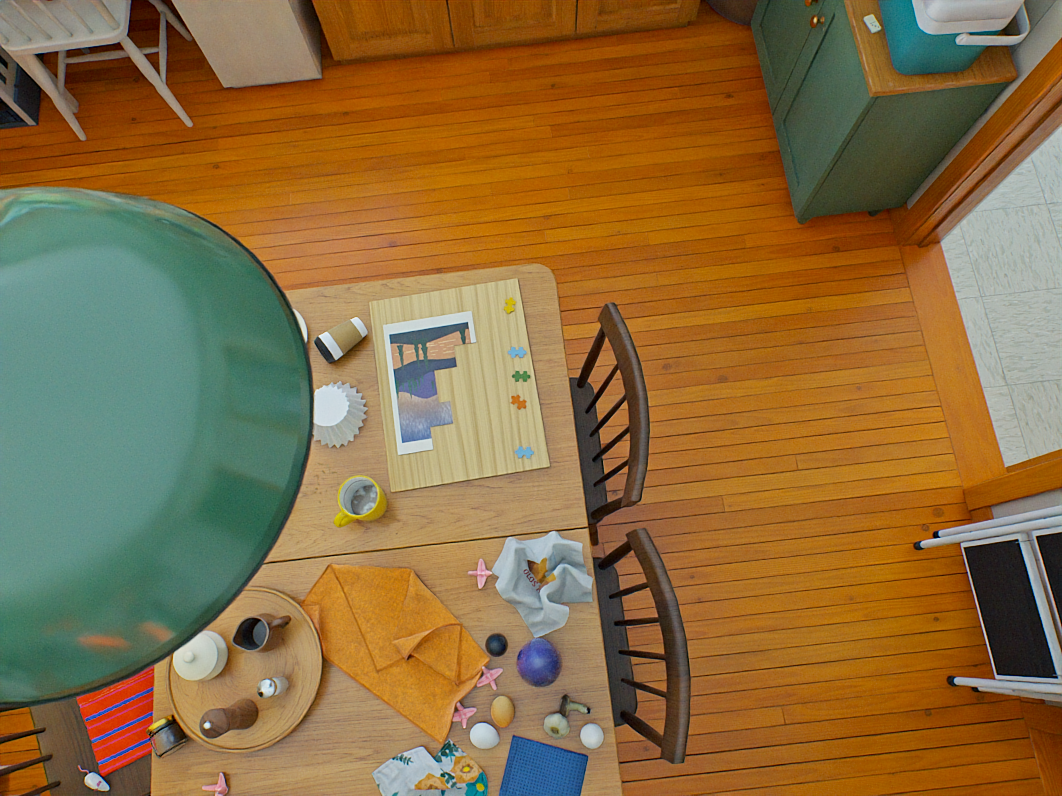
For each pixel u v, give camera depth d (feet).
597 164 8.654
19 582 1.410
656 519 7.547
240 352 1.632
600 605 5.913
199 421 1.527
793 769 6.894
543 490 5.180
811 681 7.092
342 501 4.951
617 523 7.547
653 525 7.530
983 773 6.836
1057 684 5.873
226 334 1.620
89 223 1.610
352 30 8.431
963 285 8.112
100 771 5.680
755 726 7.002
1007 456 7.602
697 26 9.122
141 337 1.509
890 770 6.867
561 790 4.639
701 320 8.100
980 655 7.106
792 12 7.600
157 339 1.522
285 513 1.718
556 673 4.557
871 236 8.301
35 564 1.410
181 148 8.890
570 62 9.042
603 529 7.535
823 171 7.230
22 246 1.527
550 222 8.474
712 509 7.554
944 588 7.279
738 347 8.005
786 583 7.338
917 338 7.968
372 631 4.950
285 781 4.737
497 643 4.723
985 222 8.303
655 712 7.062
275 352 1.724
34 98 9.007
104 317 1.493
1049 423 7.679
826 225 8.359
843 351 7.956
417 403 5.350
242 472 1.601
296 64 8.607
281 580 5.073
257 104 9.021
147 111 9.044
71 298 1.484
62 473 1.409
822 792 6.836
